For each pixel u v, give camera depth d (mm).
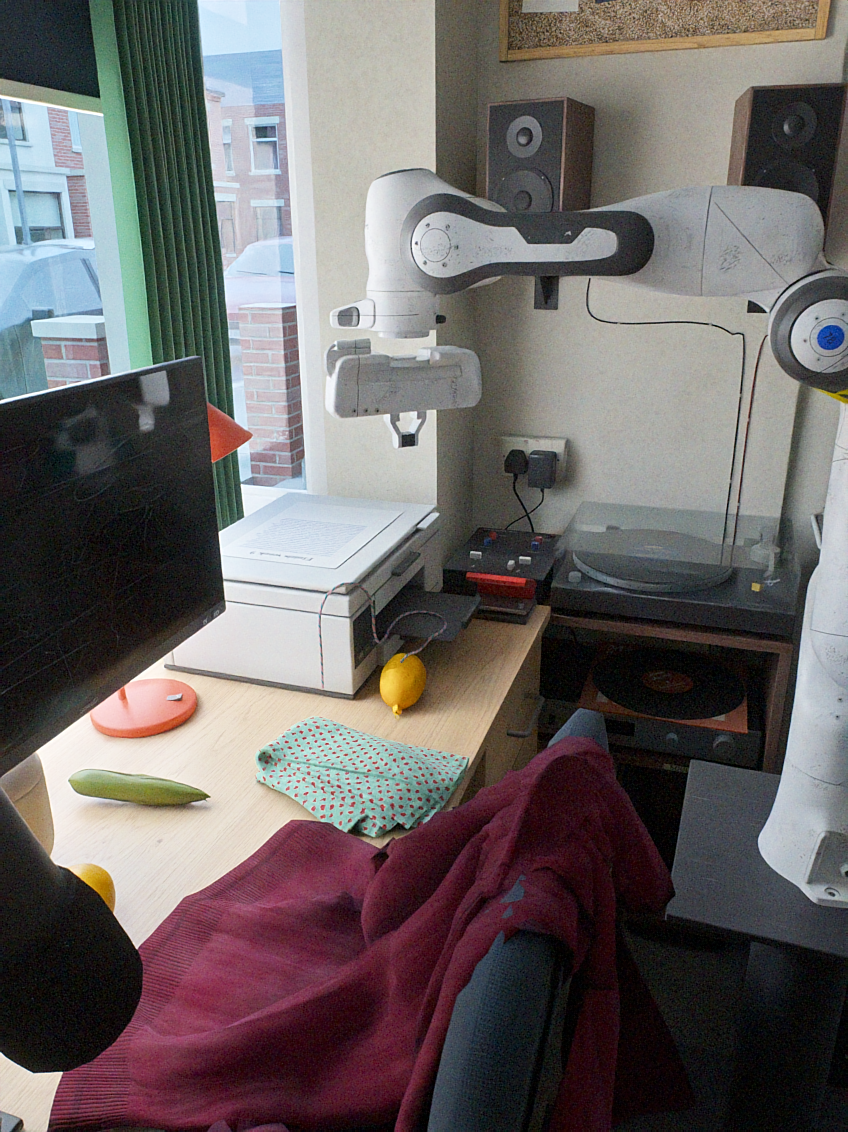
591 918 601
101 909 348
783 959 1114
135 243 1376
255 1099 687
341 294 1677
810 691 1029
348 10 1503
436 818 737
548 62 1671
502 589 1605
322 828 982
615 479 1898
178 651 1380
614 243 871
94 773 1066
